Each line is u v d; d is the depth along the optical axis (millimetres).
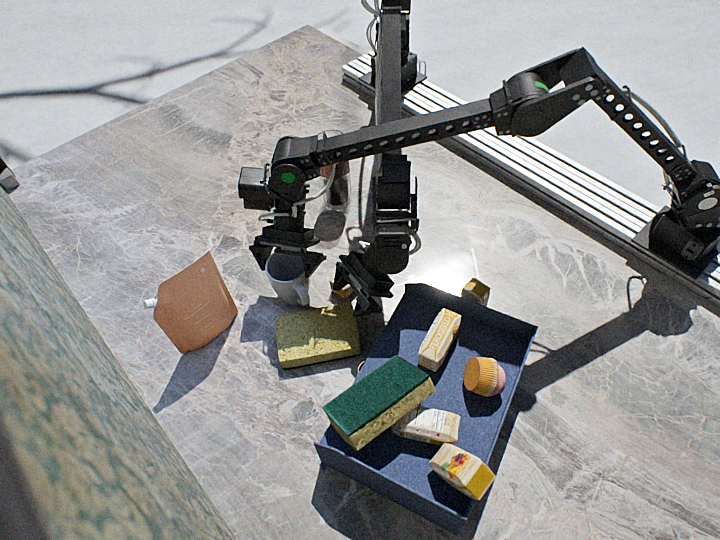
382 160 844
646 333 953
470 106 784
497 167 1225
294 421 885
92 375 616
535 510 780
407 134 801
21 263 709
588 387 895
